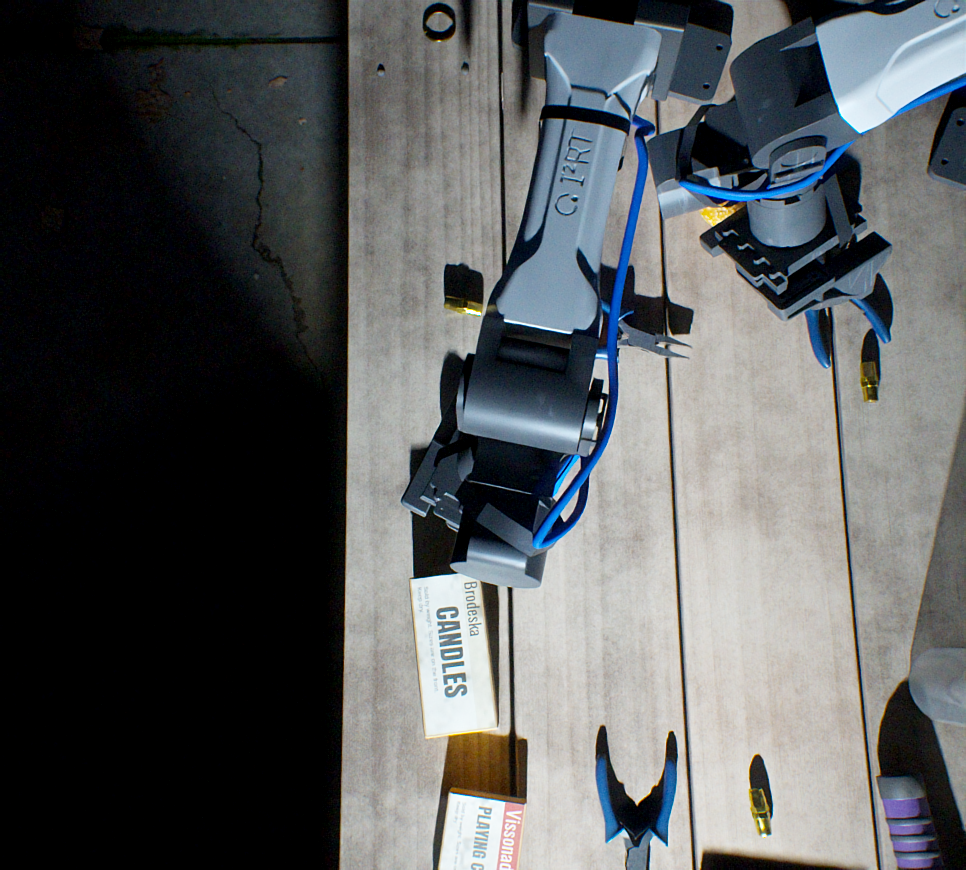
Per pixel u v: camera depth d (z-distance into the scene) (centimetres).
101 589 179.6
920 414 100.5
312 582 177.3
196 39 196.8
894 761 95.1
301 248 189.4
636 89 63.7
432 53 108.2
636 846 93.7
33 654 178.0
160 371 186.0
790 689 96.4
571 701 96.6
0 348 187.4
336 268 188.6
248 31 196.9
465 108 107.1
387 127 107.0
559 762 95.7
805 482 99.6
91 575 180.0
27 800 174.0
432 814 95.2
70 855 172.4
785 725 95.8
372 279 104.2
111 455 183.6
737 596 97.9
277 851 171.6
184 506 181.7
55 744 175.4
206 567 179.7
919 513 98.9
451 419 81.0
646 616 97.8
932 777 94.8
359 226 105.2
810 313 101.1
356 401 102.0
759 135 73.1
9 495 182.8
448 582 94.2
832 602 97.6
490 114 106.9
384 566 99.2
